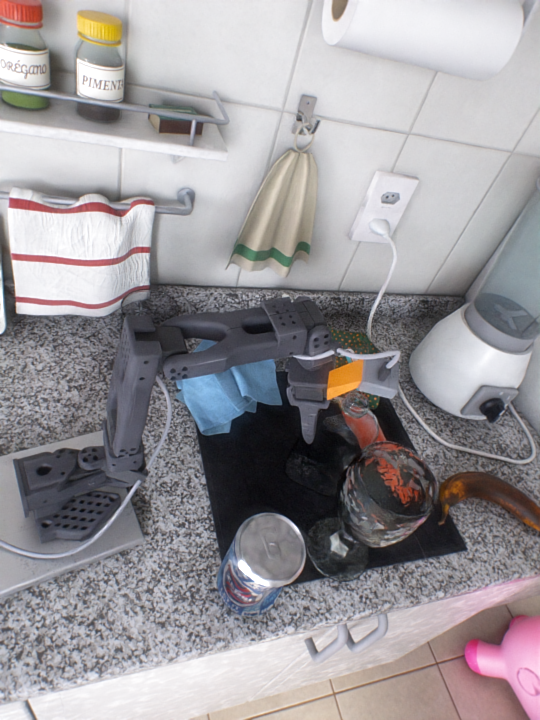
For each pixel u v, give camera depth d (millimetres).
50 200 589
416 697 1292
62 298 671
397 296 938
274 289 861
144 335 408
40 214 583
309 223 749
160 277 778
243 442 662
